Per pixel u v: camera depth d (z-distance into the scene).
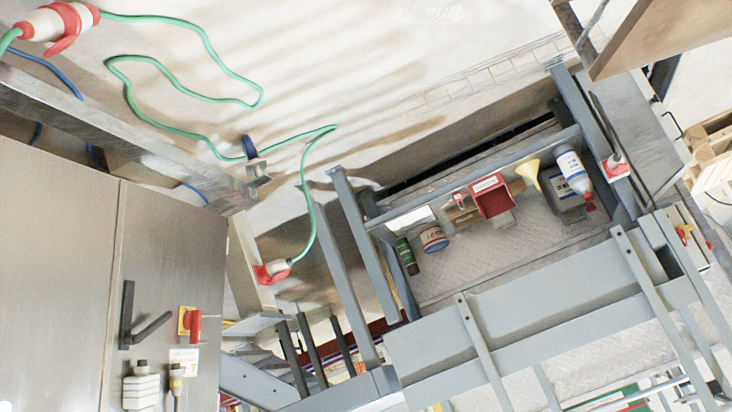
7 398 1.081
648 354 2.927
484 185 2.740
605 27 2.637
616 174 2.500
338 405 2.683
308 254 4.097
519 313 2.563
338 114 2.452
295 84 2.139
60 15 1.327
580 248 3.101
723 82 3.993
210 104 2.064
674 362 2.874
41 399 1.149
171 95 1.943
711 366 2.791
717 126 5.042
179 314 1.553
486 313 2.600
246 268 2.444
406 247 3.139
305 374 5.878
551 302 2.536
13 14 1.444
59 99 1.404
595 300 2.491
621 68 1.878
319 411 2.701
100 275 1.309
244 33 1.798
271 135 2.409
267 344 6.627
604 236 3.080
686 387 4.035
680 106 4.132
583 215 2.923
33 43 1.546
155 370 1.459
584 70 2.854
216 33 1.754
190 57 1.809
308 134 2.485
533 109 3.193
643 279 2.401
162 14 1.614
